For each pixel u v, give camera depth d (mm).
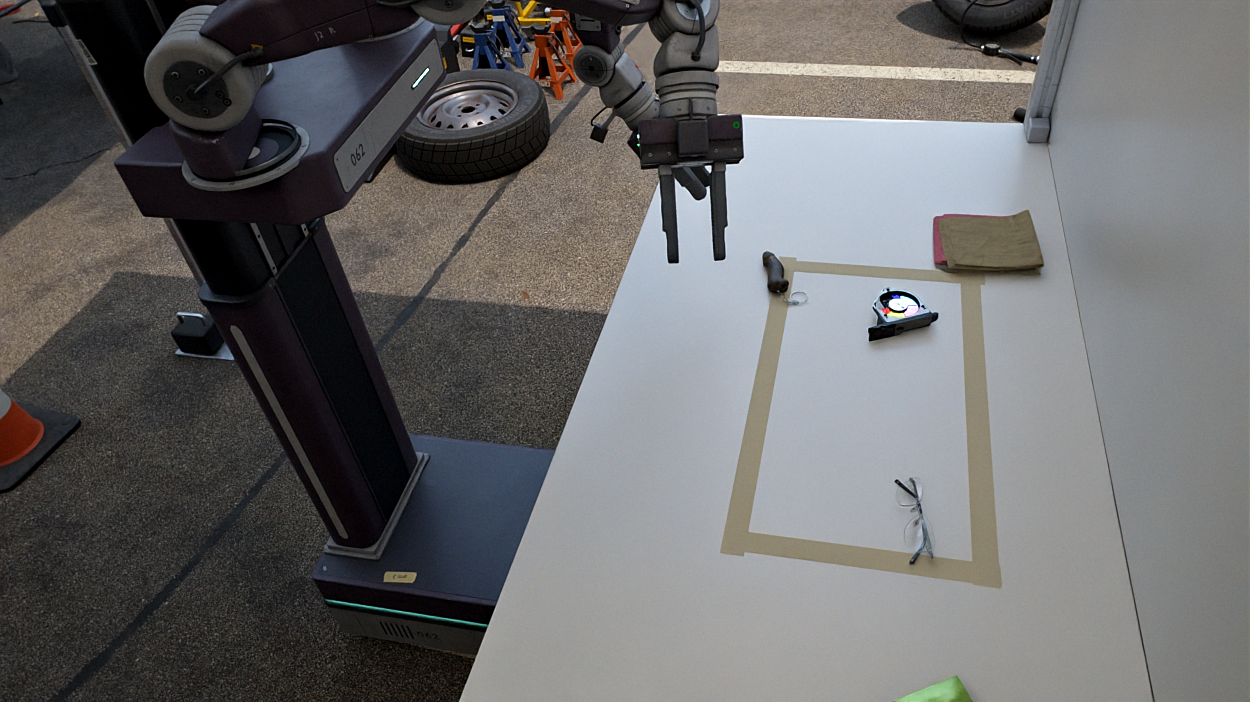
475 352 2549
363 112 1102
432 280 2821
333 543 1770
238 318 1344
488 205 3113
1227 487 842
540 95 3305
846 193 1731
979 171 1745
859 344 1417
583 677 1047
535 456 1915
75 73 4300
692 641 1067
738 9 4153
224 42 913
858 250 1596
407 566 1736
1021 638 1033
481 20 4336
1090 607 1054
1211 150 960
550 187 3163
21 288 2995
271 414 1501
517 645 1085
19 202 3425
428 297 2758
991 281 1501
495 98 3369
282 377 1431
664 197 964
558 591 1135
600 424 1341
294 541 2111
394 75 1169
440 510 1830
